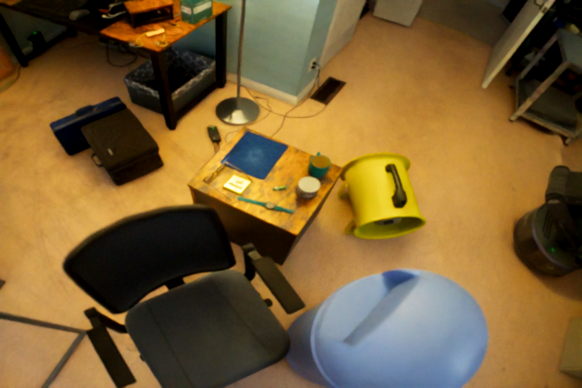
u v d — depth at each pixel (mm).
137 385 1485
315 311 1199
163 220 911
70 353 1494
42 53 2602
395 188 1777
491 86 2977
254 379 1573
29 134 2158
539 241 1873
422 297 837
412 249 2034
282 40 2072
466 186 2324
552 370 1699
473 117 2706
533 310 1894
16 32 2346
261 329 1274
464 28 3510
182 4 1675
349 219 2093
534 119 2626
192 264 1153
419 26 3374
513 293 1943
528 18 2406
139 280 1075
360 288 1058
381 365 771
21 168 2017
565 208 1623
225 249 1113
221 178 1478
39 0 1794
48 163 2060
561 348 1774
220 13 1865
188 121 2348
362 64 2879
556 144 2693
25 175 1996
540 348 1767
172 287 1391
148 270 1073
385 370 766
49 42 2569
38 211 1886
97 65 2566
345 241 2016
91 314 1056
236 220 1554
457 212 2204
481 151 2516
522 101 2698
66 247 1801
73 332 1441
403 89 2769
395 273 1023
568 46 2190
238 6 1970
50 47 2650
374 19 3326
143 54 2676
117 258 939
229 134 2325
